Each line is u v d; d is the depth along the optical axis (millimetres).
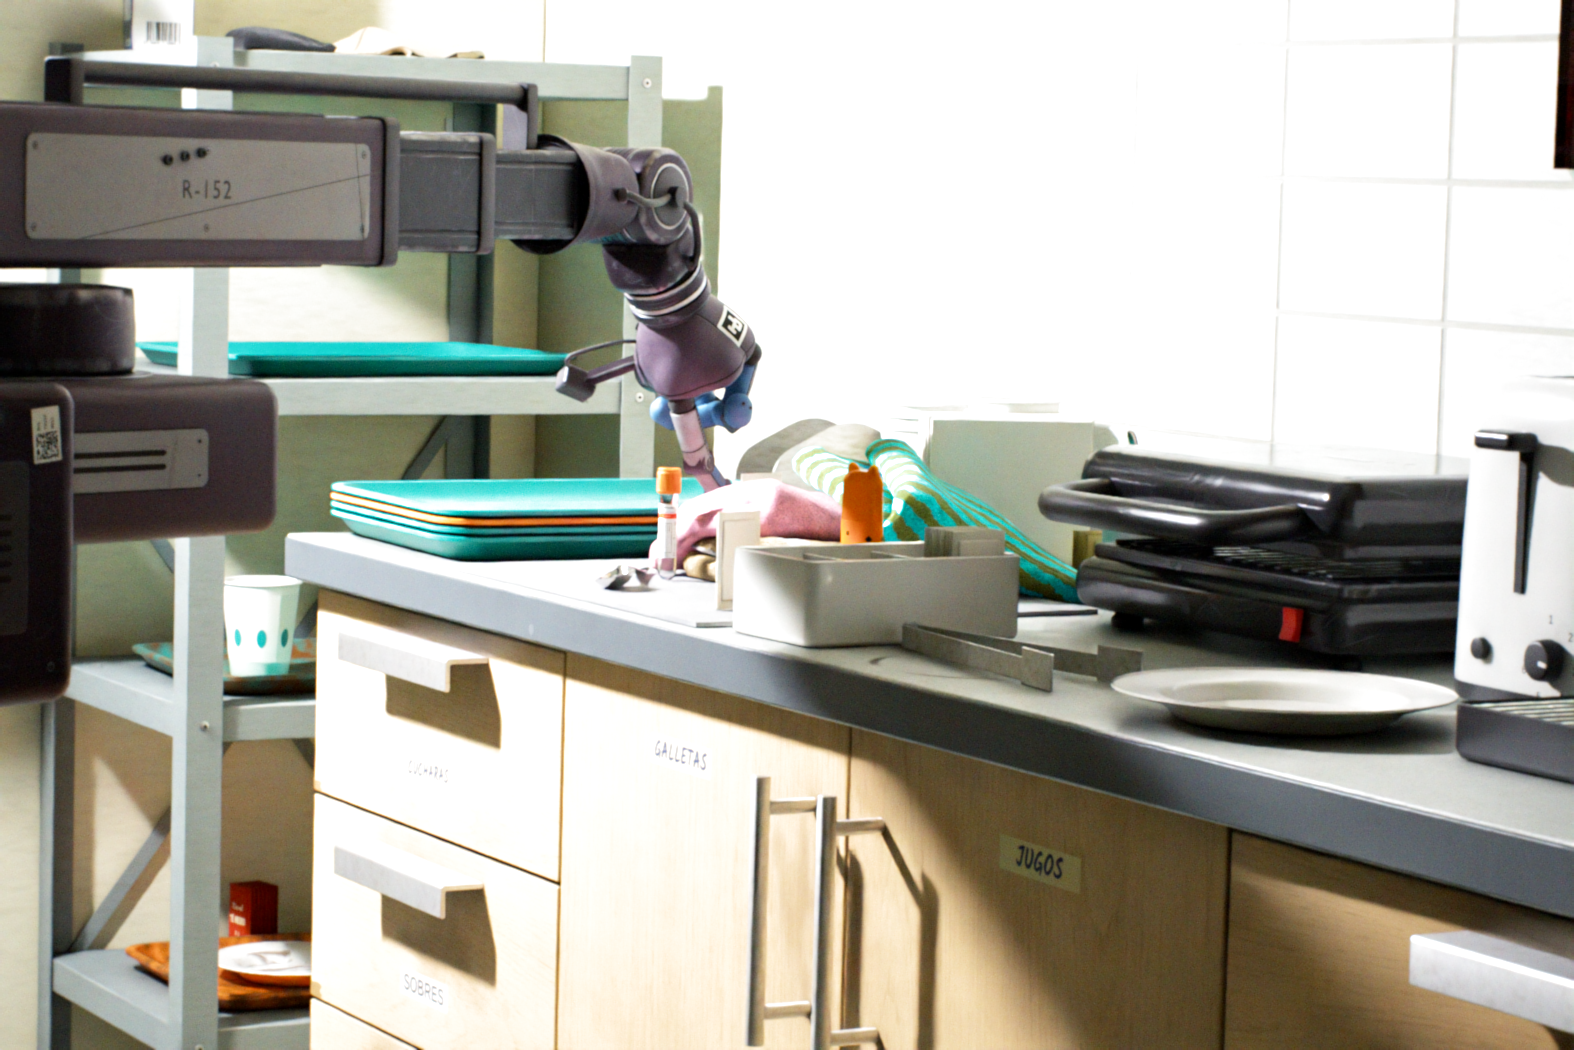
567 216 2792
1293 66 3042
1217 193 3130
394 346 4031
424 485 3273
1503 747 2083
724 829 2630
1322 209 3013
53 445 2127
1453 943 1929
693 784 2667
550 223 2778
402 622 3079
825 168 3677
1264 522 2474
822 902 2433
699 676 2606
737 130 3822
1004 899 2332
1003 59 3399
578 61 4116
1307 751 2136
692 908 2671
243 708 3658
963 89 3455
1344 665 2495
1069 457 3006
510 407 3759
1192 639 2647
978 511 2868
